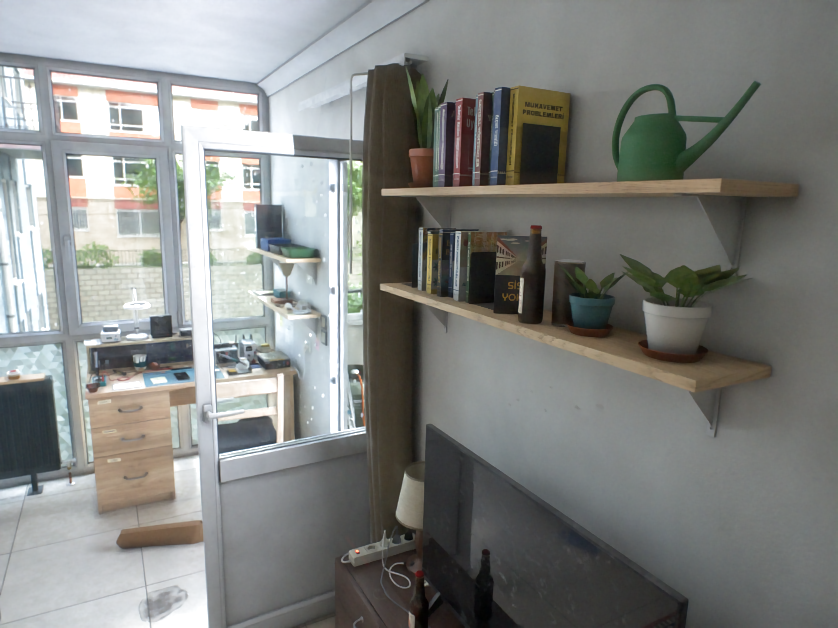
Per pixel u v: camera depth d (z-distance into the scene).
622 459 1.395
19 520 3.266
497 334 1.809
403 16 2.193
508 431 1.796
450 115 1.612
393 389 2.216
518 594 1.496
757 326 1.080
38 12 2.509
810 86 0.970
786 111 1.006
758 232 1.065
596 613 1.249
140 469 3.395
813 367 0.998
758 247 1.067
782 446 1.055
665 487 1.290
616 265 1.367
